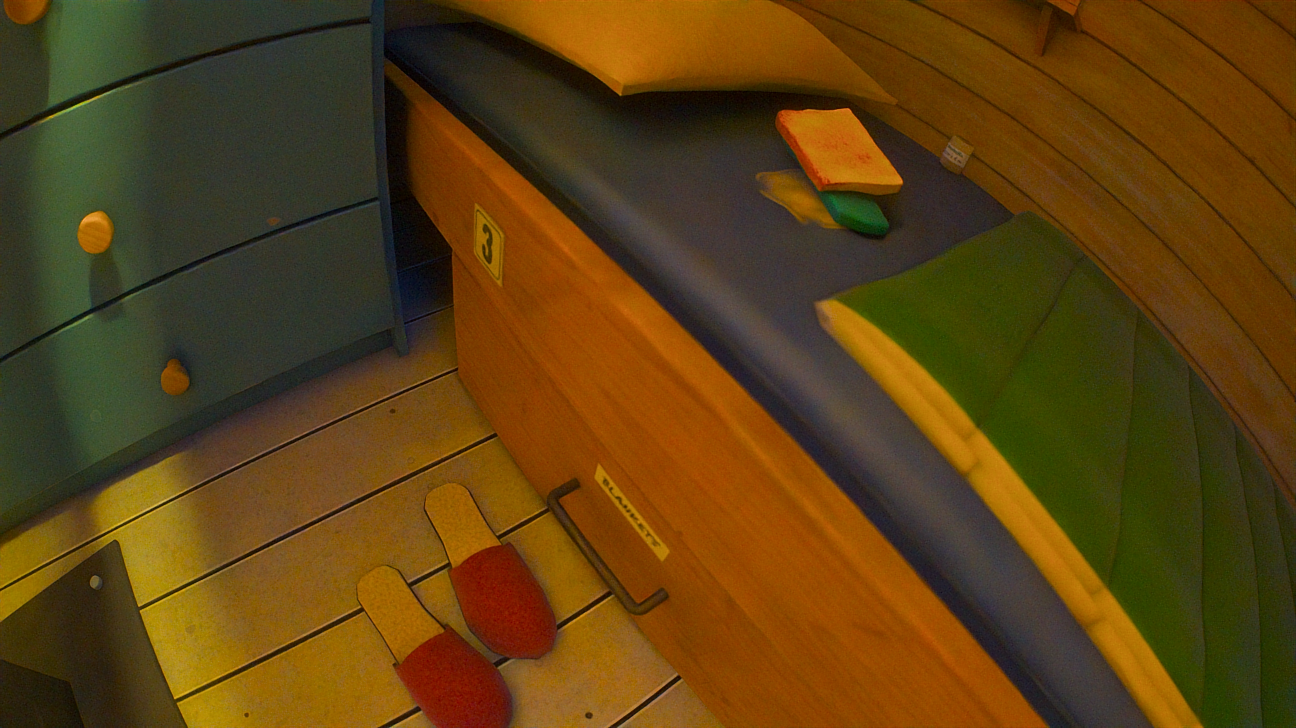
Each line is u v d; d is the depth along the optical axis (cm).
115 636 35.2
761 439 28.2
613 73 42.5
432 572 56.2
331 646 46.7
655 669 54.5
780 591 30.8
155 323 39.5
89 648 32.5
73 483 42.6
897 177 45.5
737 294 34.0
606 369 37.1
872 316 30.8
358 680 45.2
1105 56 50.9
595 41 45.2
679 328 32.5
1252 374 46.5
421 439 67.2
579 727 48.3
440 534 58.0
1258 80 30.1
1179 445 34.8
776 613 32.0
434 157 49.1
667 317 33.0
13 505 31.8
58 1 14.1
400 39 62.2
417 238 94.5
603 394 38.9
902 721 25.3
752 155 50.4
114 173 27.1
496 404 62.1
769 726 40.2
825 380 30.4
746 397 30.0
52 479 36.0
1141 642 18.1
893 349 29.2
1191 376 48.9
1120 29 46.2
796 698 34.7
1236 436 42.9
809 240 41.2
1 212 19.3
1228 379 51.0
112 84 22.9
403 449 65.6
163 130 28.6
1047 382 32.9
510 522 62.9
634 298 33.5
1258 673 17.2
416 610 51.3
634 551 46.7
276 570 49.9
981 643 24.5
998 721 19.2
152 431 46.4
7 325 24.3
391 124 58.0
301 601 48.7
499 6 54.7
